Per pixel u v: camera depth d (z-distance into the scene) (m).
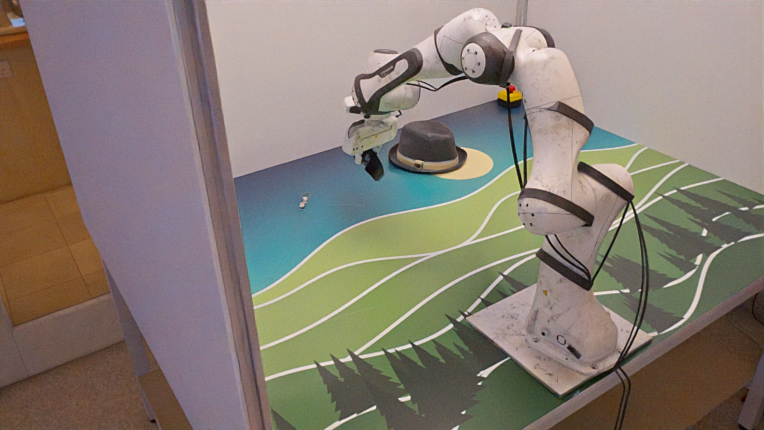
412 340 1.465
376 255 1.757
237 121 2.093
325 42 2.152
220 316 0.750
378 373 1.380
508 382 1.347
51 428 2.325
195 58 0.601
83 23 0.932
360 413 1.288
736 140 1.995
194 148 0.630
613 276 1.646
